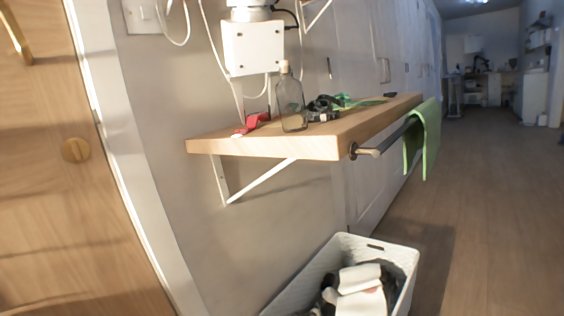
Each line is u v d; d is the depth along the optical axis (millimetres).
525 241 1094
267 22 356
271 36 372
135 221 443
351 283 843
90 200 379
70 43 333
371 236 1493
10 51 279
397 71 1810
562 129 2673
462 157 2450
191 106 527
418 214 1614
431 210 1624
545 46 2978
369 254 991
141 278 452
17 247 295
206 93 554
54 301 330
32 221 309
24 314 302
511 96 4224
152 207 458
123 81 399
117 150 401
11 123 285
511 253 1049
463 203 1609
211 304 590
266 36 369
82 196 368
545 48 2829
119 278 417
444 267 1103
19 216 296
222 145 418
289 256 841
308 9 847
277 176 768
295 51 802
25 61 278
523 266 952
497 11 4574
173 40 478
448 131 3599
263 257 737
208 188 575
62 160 341
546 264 924
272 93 466
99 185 390
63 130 340
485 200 1572
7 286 288
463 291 935
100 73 366
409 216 1615
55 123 329
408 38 2134
